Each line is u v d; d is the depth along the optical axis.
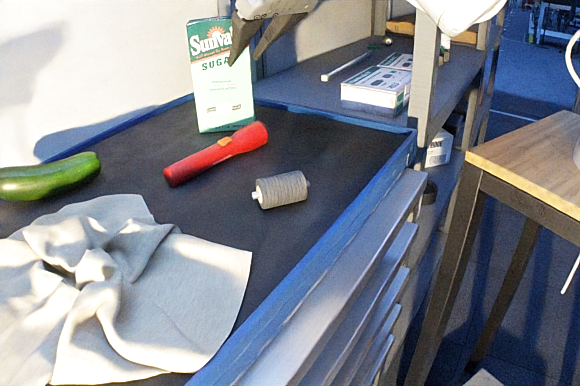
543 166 0.467
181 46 0.726
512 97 3.744
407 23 1.471
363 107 0.722
